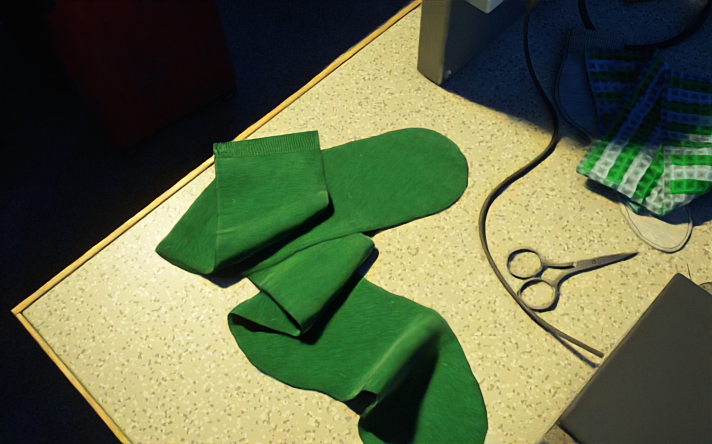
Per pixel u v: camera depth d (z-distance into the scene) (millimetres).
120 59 1442
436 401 466
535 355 484
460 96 603
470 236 532
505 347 487
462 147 575
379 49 632
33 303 507
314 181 553
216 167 550
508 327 495
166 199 553
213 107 1787
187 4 1457
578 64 615
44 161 1704
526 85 609
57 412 1390
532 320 497
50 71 1739
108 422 462
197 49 1565
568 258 522
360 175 559
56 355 488
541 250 526
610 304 503
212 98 1713
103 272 519
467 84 610
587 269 517
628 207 542
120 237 534
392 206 544
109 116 1539
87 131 1750
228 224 527
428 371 476
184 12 1467
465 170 561
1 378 1427
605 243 529
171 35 1488
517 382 474
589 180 558
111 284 514
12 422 1381
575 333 492
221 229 522
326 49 1887
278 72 1846
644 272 516
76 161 1703
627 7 657
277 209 533
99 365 482
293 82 1828
